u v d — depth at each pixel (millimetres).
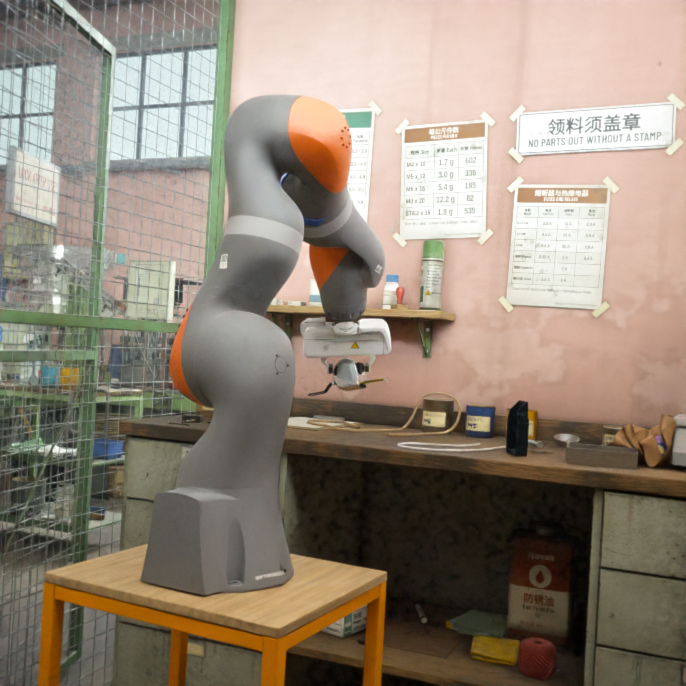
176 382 1433
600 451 1823
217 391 1350
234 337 1348
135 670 2179
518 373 2372
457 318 2445
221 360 1342
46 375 4139
